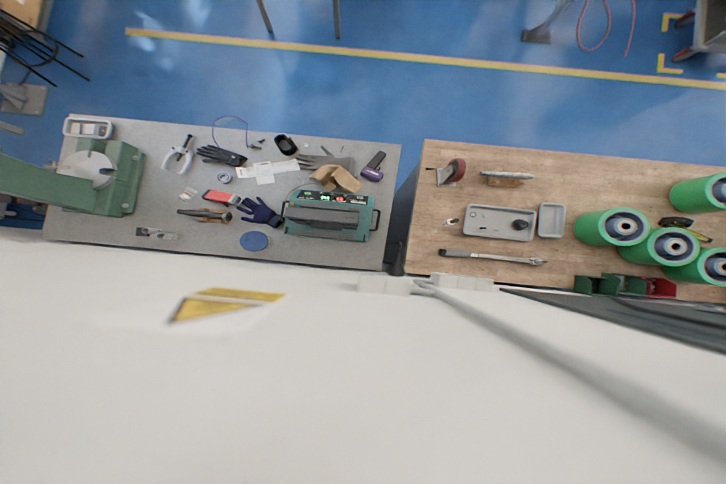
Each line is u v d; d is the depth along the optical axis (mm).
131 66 1946
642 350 297
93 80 1940
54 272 416
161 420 115
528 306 536
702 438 127
